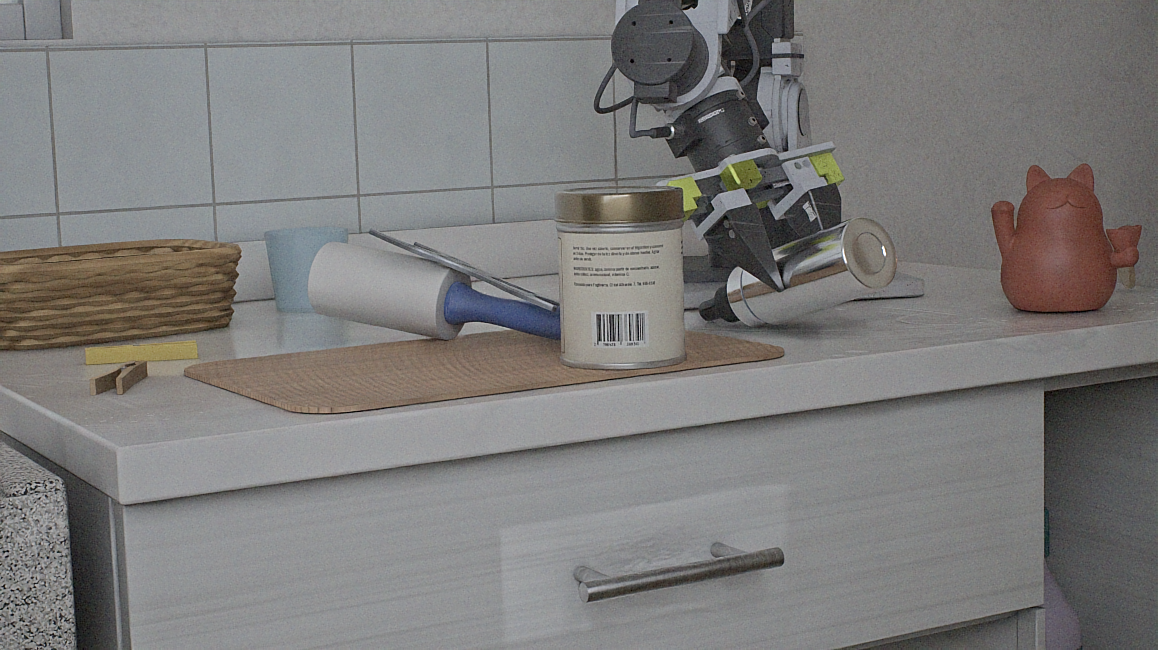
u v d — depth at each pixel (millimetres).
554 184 1754
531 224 1731
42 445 1096
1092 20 2069
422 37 1680
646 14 1269
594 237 1134
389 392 1086
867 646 1268
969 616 1283
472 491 1087
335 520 1047
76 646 984
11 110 1507
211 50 1582
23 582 965
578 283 1144
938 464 1257
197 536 1008
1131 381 1509
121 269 1361
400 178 1678
